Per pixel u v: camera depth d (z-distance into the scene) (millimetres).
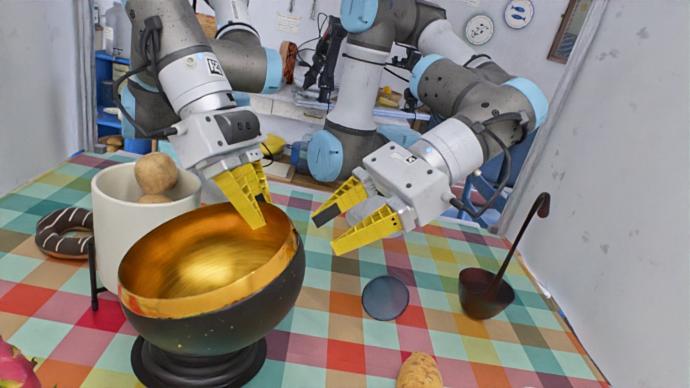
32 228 579
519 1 2558
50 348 414
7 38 585
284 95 2220
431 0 2575
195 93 384
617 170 634
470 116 414
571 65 765
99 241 427
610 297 590
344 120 655
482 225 1437
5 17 573
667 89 565
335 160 657
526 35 2661
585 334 624
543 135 826
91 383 390
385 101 2534
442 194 383
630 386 525
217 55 482
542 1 2570
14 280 484
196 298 293
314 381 455
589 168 692
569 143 772
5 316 435
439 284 691
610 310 584
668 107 560
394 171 409
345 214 850
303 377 457
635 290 547
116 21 2336
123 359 423
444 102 466
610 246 620
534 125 428
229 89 408
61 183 707
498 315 647
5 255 518
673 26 567
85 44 750
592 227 668
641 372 513
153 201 467
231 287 300
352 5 591
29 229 576
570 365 575
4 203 617
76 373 396
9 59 598
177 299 293
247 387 428
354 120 654
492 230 925
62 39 709
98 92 2568
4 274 488
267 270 317
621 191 620
